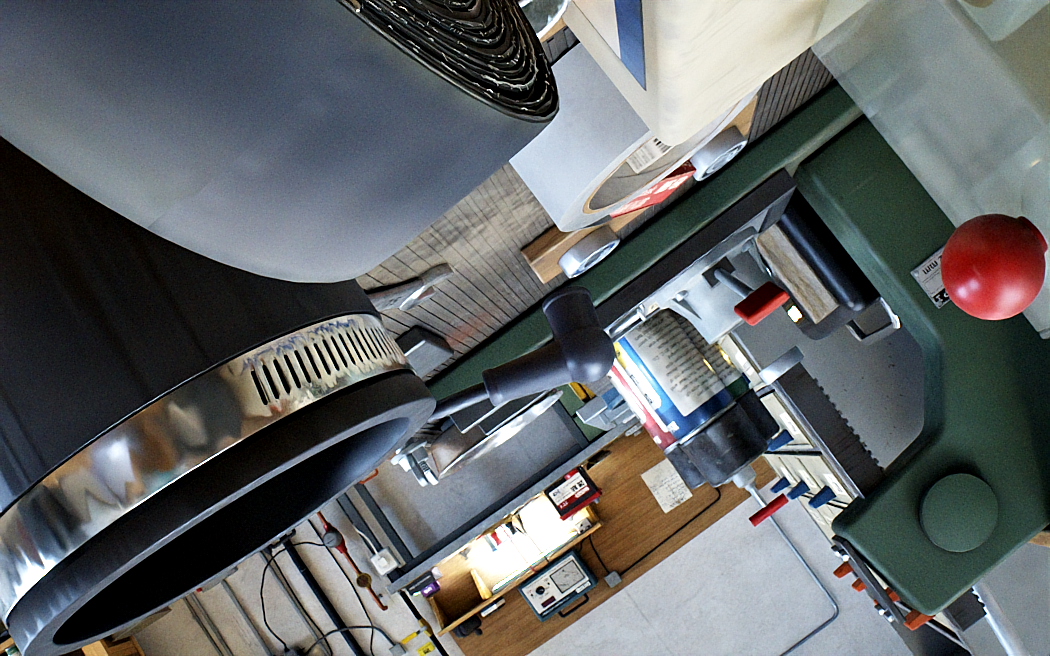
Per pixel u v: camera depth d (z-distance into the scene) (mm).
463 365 972
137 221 101
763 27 345
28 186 245
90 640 279
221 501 224
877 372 1418
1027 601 1319
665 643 5575
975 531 897
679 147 578
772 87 841
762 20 338
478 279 772
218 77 94
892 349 1422
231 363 237
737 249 997
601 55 403
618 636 5620
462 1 138
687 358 1137
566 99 503
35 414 231
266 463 228
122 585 295
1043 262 312
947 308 955
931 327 955
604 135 495
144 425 228
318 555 5955
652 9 293
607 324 962
